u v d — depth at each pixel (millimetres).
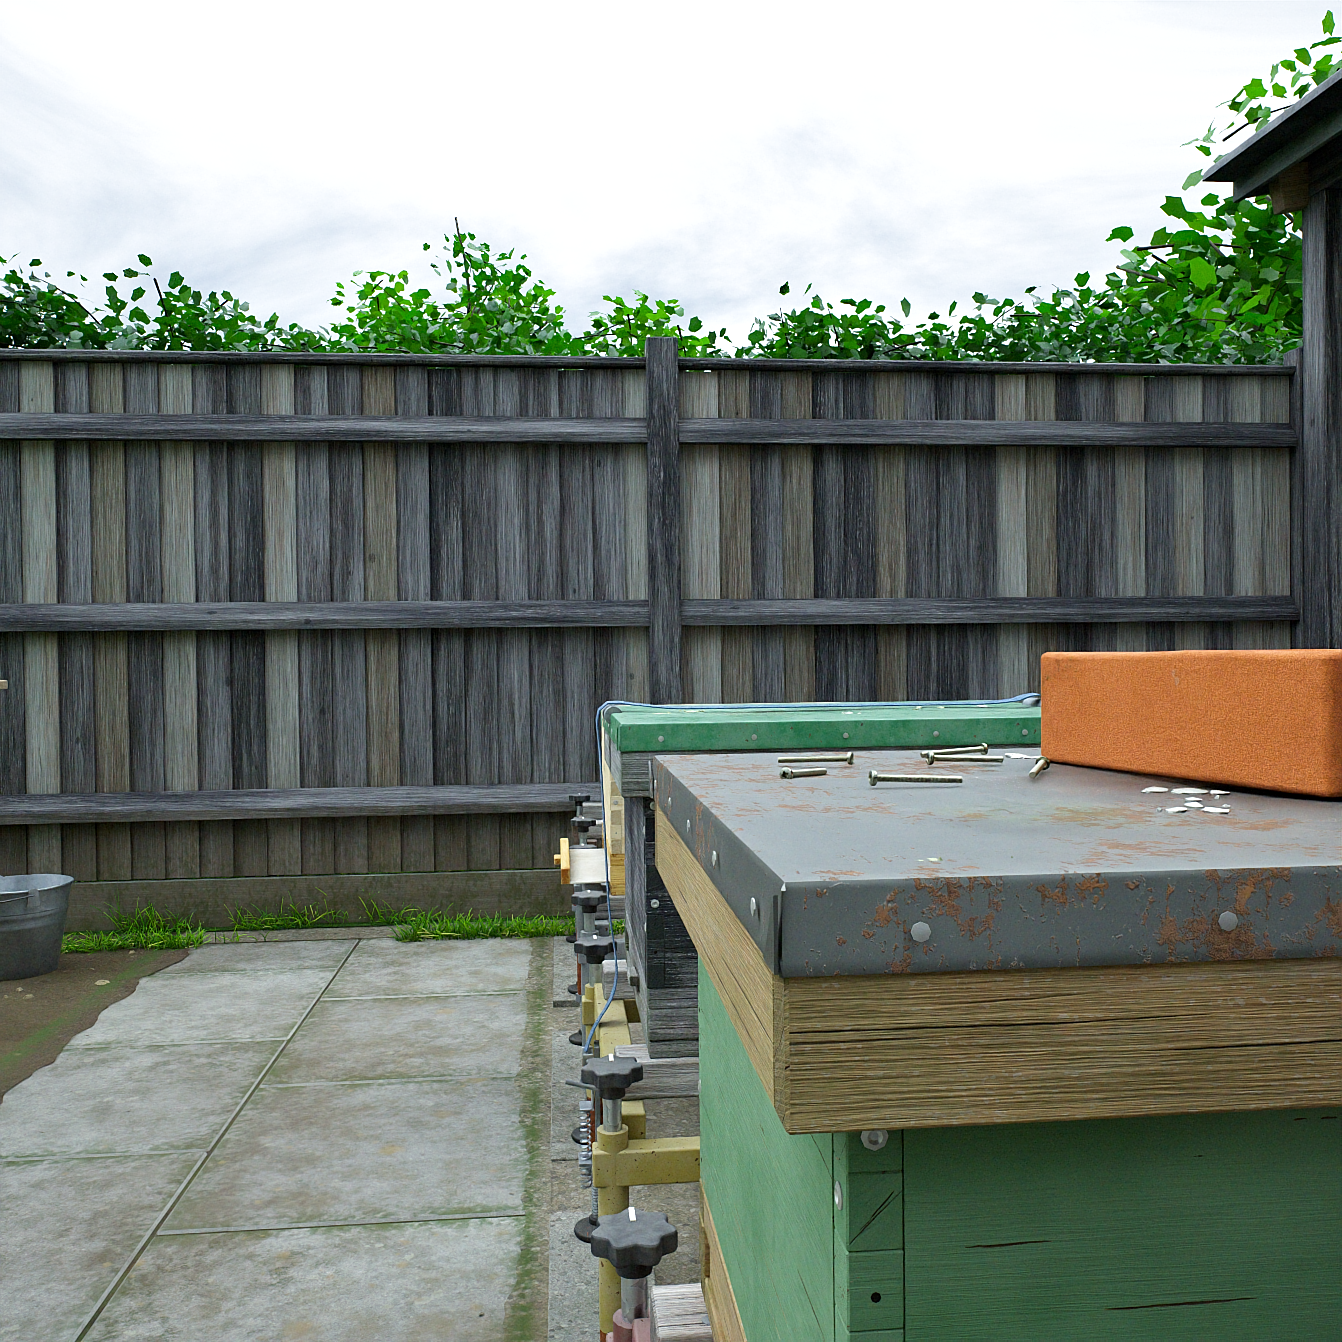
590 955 1678
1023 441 3925
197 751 3725
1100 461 4004
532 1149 2011
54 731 3682
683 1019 1246
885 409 3933
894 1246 382
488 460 3804
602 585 3850
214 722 3733
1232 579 4048
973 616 3914
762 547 3897
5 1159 2003
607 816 2266
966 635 3960
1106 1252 389
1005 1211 385
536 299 27810
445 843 3808
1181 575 4039
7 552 3669
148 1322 1499
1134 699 644
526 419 3803
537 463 3825
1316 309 3910
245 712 3744
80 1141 2072
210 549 3727
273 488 3746
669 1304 771
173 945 3493
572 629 3840
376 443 3775
